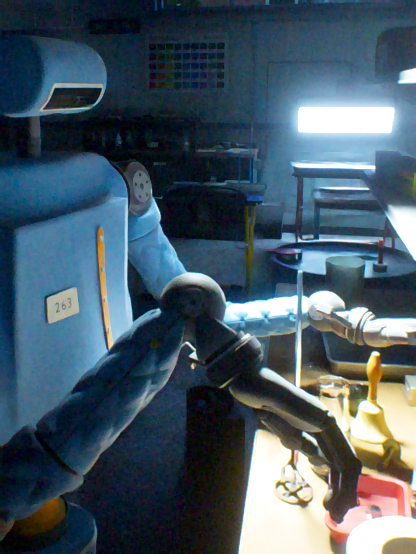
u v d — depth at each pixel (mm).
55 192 980
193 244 6472
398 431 1243
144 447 2807
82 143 7339
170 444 2830
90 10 7098
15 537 1066
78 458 638
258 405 662
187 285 683
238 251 6189
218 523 2315
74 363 982
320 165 5955
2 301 892
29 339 916
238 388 657
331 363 1481
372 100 6606
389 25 6474
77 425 643
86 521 1144
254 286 5091
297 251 2571
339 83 6643
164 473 2617
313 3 6717
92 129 7290
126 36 7054
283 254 2540
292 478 1049
